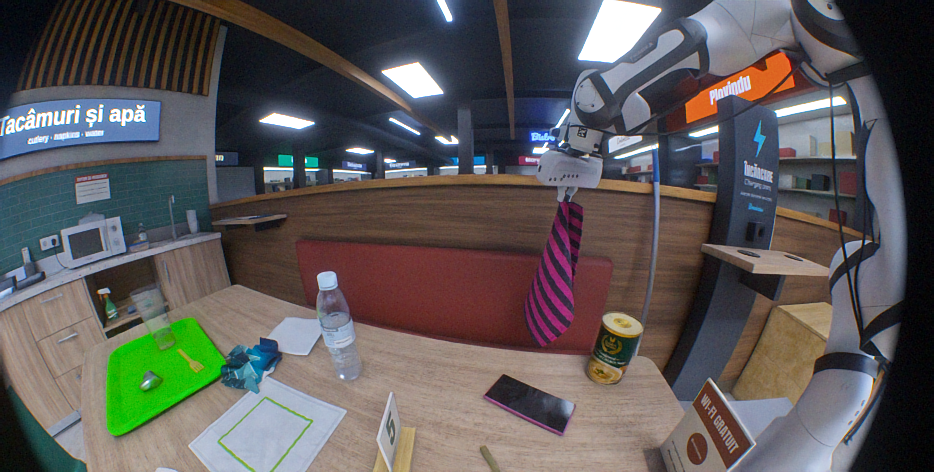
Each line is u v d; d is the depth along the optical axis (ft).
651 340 2.622
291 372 1.252
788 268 0.845
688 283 2.278
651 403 0.872
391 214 3.375
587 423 0.879
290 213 4.056
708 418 0.408
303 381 1.194
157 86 2.731
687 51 0.480
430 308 3.271
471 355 1.532
